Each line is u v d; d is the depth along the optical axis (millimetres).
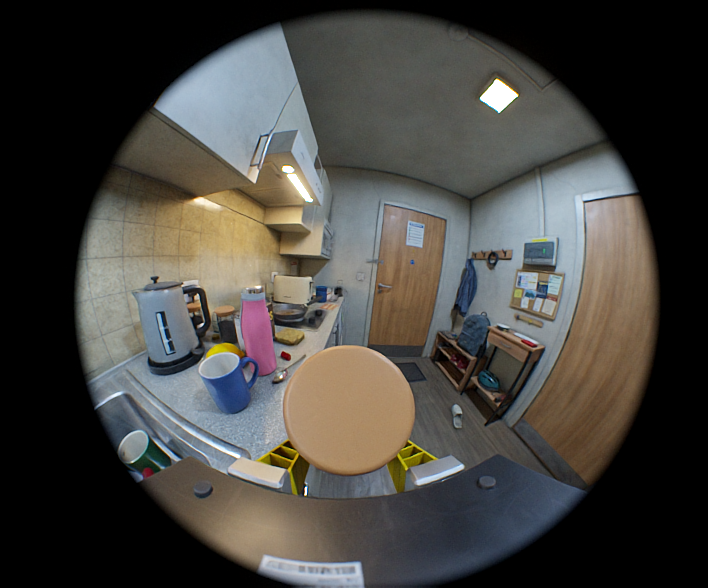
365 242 1575
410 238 1597
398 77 274
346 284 1669
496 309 1210
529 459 356
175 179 136
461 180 1188
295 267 1444
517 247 938
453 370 1630
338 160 1202
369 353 78
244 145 197
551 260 588
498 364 1071
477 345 1212
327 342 521
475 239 1530
